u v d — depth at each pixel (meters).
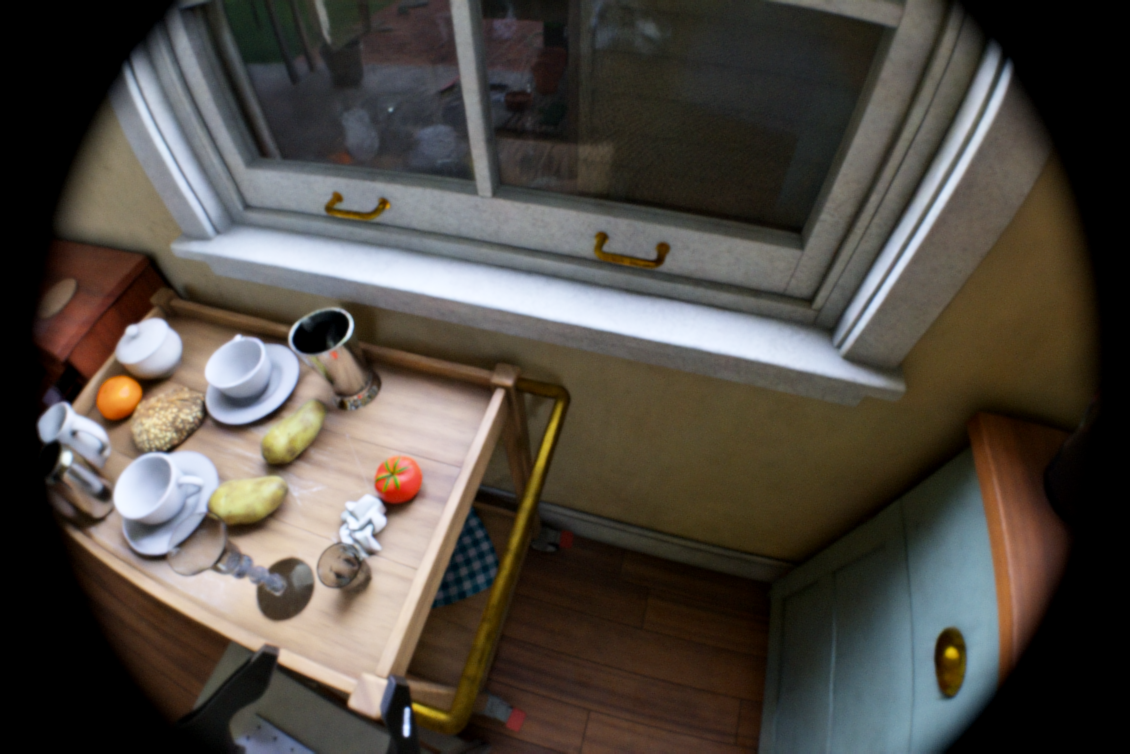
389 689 0.246
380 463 0.610
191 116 0.557
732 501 0.939
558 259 0.608
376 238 0.657
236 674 0.219
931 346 0.506
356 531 0.541
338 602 0.504
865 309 0.494
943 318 0.473
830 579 0.851
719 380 0.656
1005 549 0.419
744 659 1.123
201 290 0.849
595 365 0.705
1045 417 0.531
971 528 0.512
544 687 1.091
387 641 0.481
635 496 1.044
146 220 0.717
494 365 0.778
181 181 0.605
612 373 0.709
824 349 0.549
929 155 0.380
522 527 0.531
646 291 0.603
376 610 0.501
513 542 0.520
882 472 0.724
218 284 0.814
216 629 0.454
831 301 0.536
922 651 0.533
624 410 0.781
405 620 0.471
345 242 0.671
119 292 0.731
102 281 0.726
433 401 0.670
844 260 0.491
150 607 1.153
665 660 1.127
